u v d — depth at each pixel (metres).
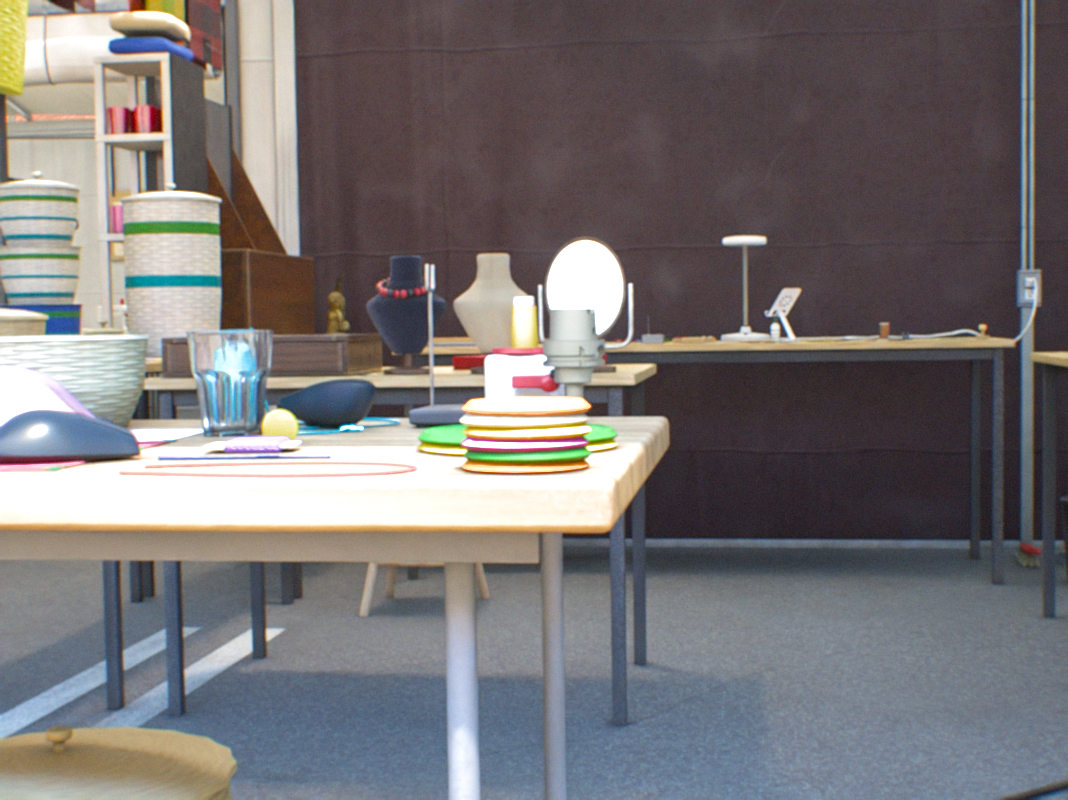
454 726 1.199
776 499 5.712
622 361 4.985
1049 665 3.734
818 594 4.733
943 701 3.403
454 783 1.203
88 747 1.556
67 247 3.849
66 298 3.875
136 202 4.087
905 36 5.551
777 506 5.713
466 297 3.289
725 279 5.692
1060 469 5.563
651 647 4.008
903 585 4.867
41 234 3.818
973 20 5.513
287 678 3.722
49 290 3.832
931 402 5.615
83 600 4.827
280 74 5.881
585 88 5.720
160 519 1.145
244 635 4.240
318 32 5.850
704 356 4.947
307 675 3.750
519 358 1.643
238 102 5.757
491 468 1.139
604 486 1.099
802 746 3.064
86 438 1.279
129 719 3.353
